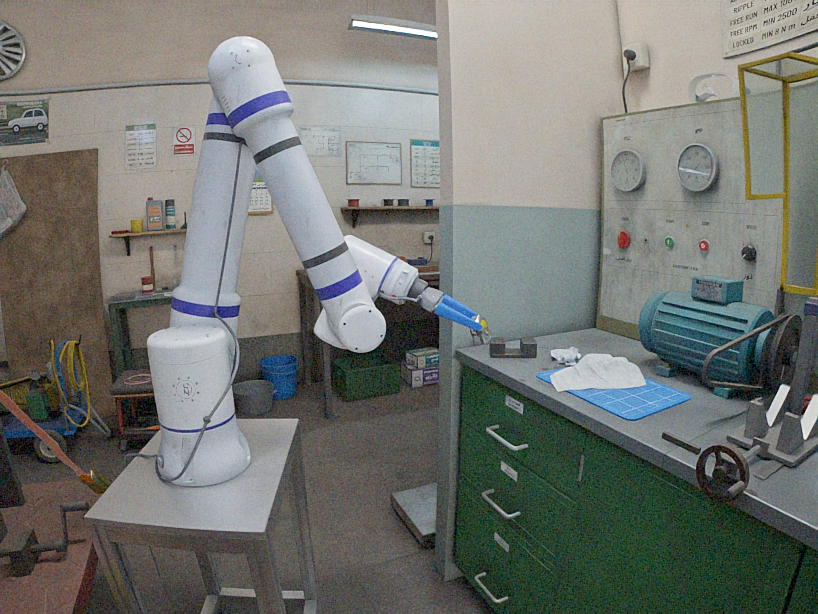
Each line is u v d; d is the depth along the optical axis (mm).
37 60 2339
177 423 808
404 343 3751
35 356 2537
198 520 712
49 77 2393
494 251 1293
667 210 1154
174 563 1493
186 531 690
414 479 2158
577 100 1323
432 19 3352
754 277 923
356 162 3335
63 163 2525
